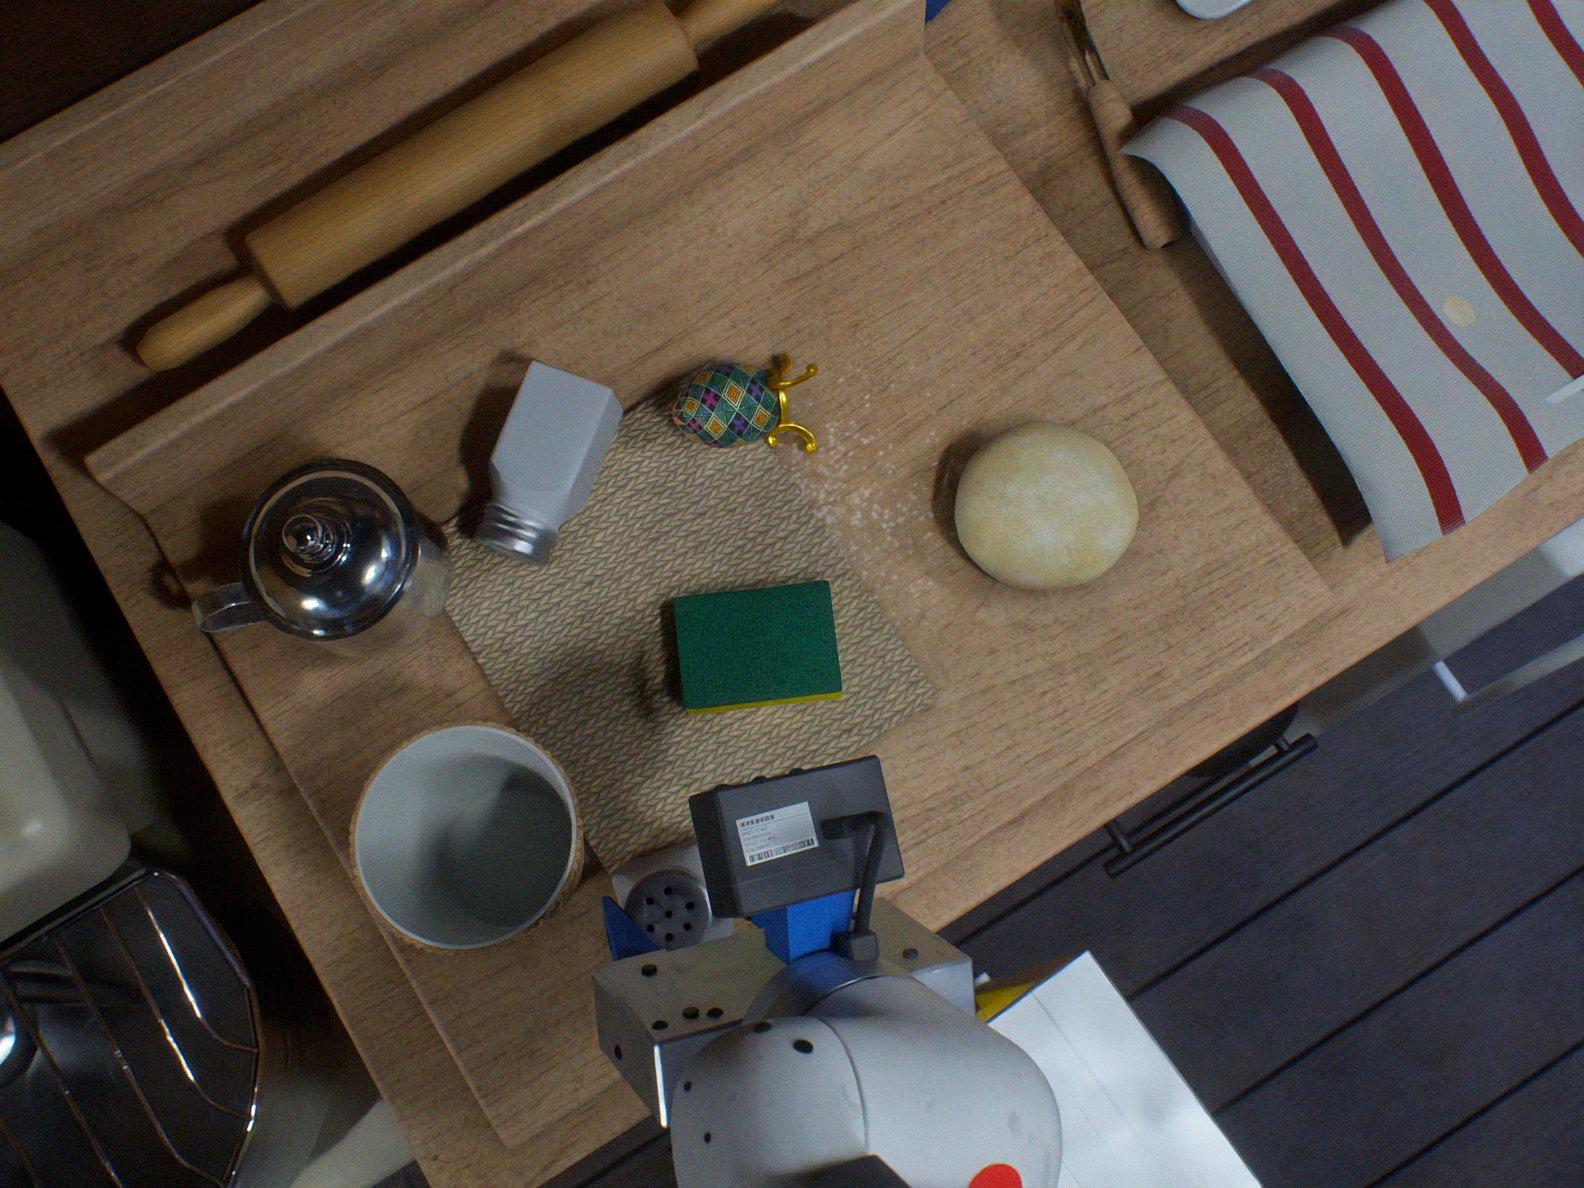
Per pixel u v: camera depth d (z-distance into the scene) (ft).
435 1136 2.873
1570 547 3.231
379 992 2.934
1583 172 3.076
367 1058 2.909
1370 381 2.917
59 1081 3.242
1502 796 5.812
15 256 3.257
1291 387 3.156
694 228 3.205
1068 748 2.944
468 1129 2.875
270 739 3.049
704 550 3.034
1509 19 3.111
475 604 3.022
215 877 4.268
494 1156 2.863
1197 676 2.968
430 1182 2.859
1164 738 3.003
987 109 3.313
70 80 3.038
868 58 3.177
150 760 3.924
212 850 4.284
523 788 2.929
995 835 2.970
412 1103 2.888
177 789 4.160
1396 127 3.079
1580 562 3.230
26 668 3.247
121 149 3.162
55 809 3.012
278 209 3.305
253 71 3.179
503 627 3.010
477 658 2.998
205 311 3.112
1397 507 2.886
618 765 2.944
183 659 3.090
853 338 3.142
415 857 2.797
